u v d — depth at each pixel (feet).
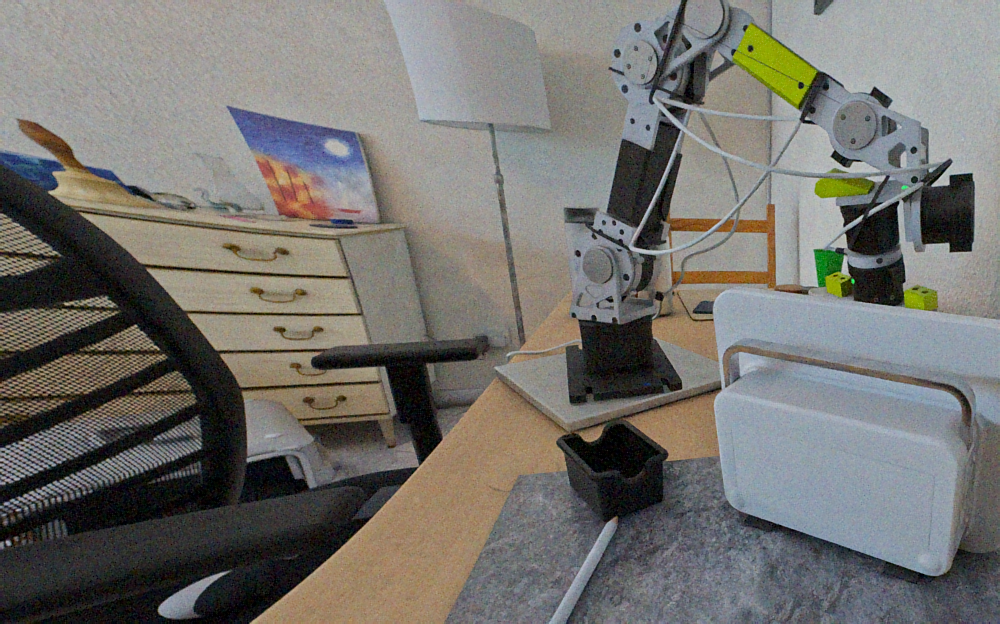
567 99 7.065
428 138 6.832
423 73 5.607
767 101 7.658
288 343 5.939
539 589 1.140
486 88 5.679
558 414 1.908
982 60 2.571
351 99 6.585
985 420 1.136
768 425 1.217
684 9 1.694
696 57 1.825
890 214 1.771
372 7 6.411
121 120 6.462
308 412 6.185
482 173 7.094
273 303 5.778
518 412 2.018
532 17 6.698
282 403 5.744
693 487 1.538
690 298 3.995
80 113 6.435
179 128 6.503
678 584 1.170
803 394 1.216
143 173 6.581
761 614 1.096
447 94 5.617
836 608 1.118
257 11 6.328
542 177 7.289
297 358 5.999
